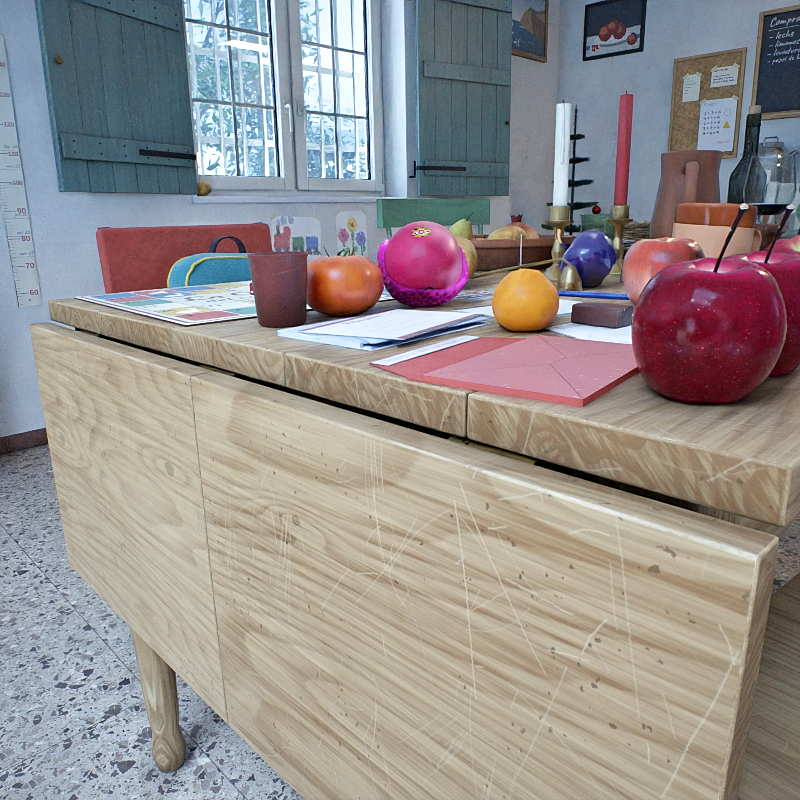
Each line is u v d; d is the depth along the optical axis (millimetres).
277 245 3211
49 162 2448
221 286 981
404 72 3582
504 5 3743
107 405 716
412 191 3776
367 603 439
